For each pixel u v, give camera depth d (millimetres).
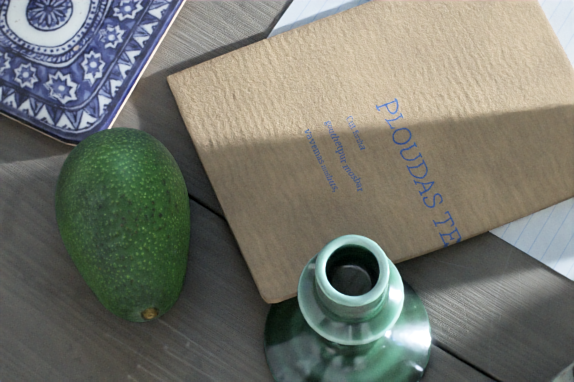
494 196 775
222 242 774
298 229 763
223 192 775
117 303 719
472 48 808
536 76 801
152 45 805
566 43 813
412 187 777
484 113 793
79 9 813
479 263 768
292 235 761
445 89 799
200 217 779
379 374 731
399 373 735
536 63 804
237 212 769
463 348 751
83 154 728
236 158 785
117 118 801
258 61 806
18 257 773
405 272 767
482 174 780
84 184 717
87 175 718
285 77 803
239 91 800
